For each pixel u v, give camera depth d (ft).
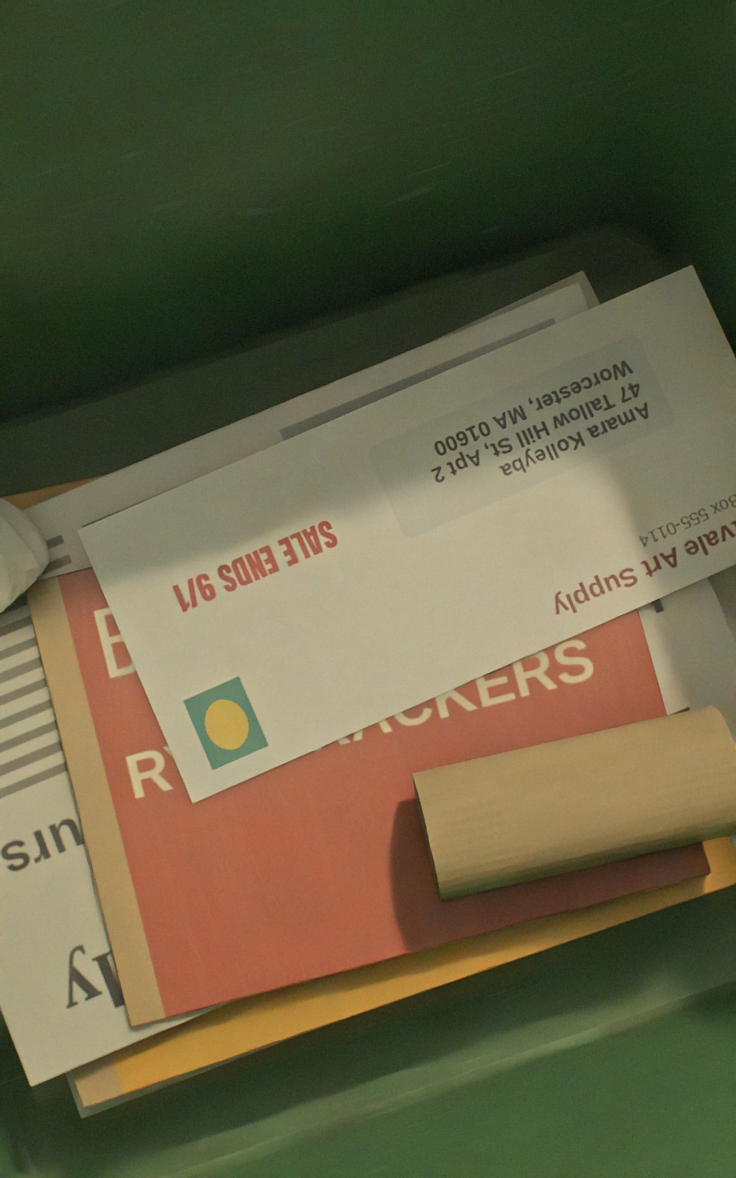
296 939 2.031
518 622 2.061
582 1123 1.951
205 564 2.067
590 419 2.085
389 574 2.066
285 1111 2.253
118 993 2.037
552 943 2.080
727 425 2.085
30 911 2.046
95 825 2.043
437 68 1.787
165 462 2.098
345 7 1.614
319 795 2.047
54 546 2.088
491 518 2.073
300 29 1.625
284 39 1.633
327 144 1.869
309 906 2.035
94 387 2.327
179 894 2.035
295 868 2.039
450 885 1.923
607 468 2.079
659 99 2.031
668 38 1.894
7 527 2.018
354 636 2.059
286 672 2.054
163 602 2.062
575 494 2.076
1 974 2.039
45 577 2.084
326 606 2.062
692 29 1.885
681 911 2.279
